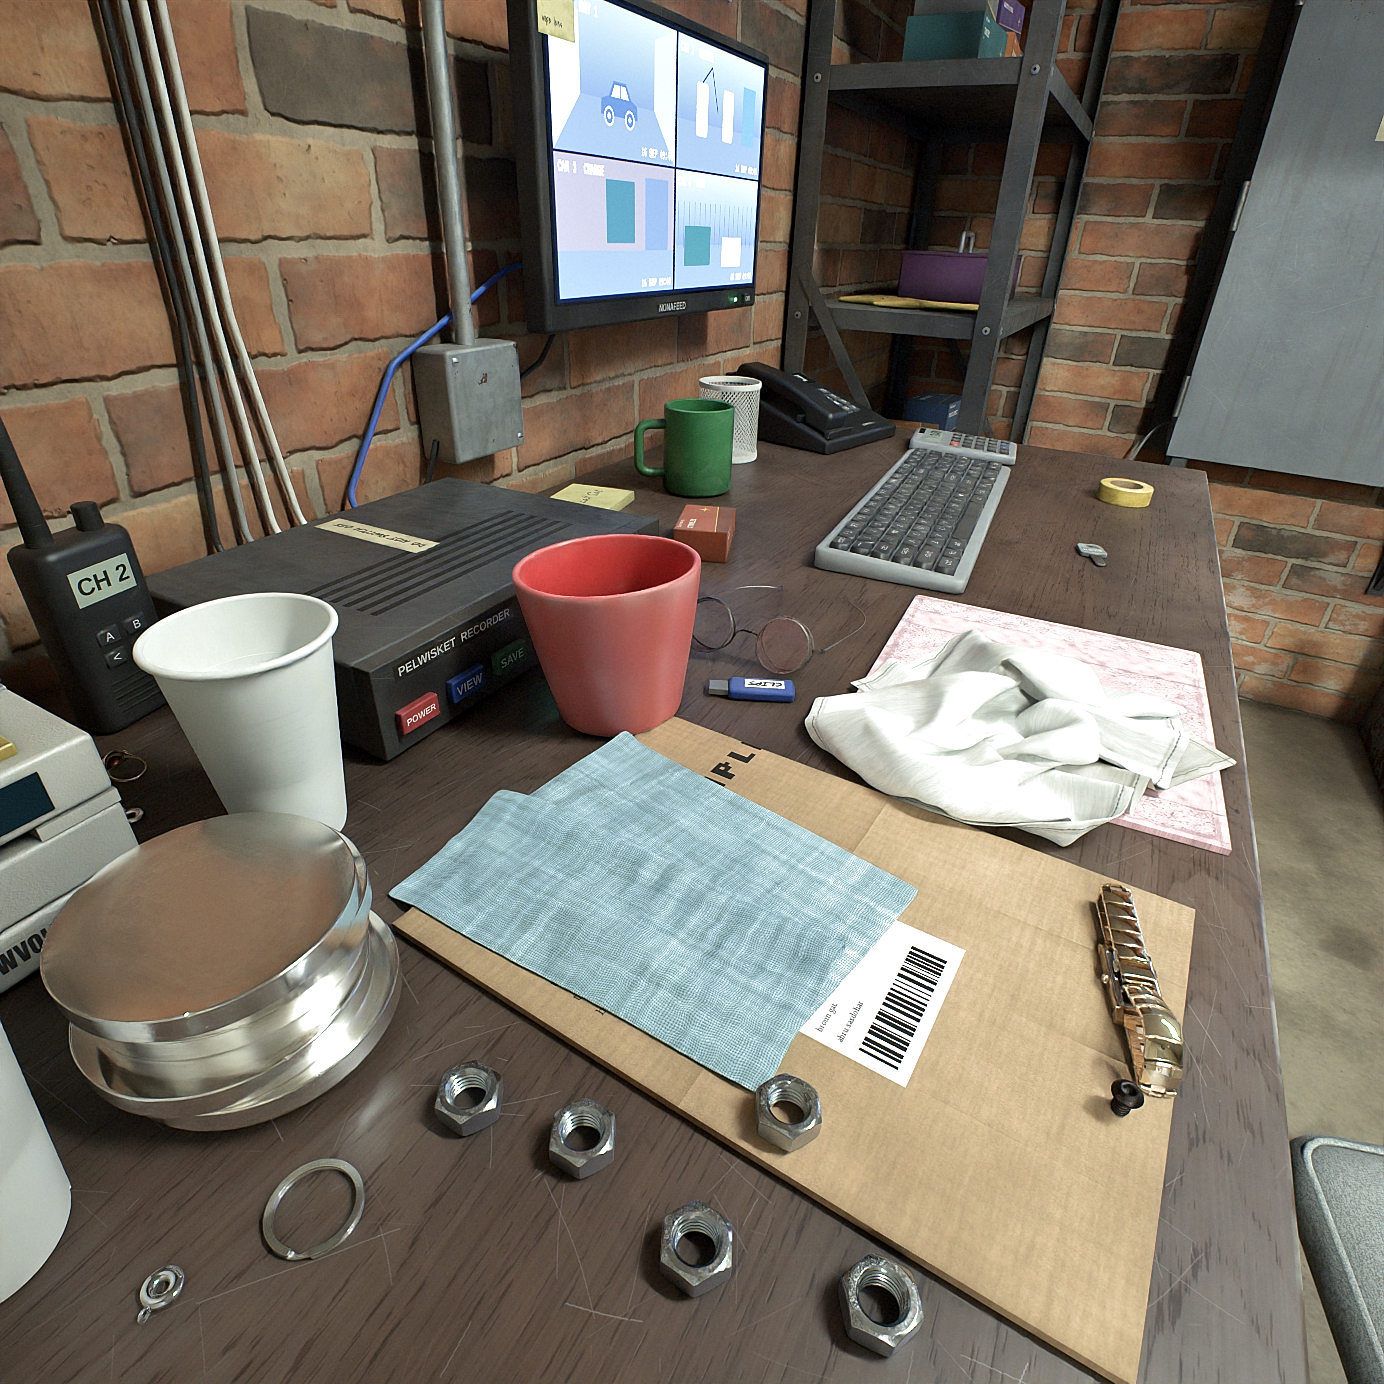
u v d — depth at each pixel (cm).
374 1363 20.7
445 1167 25.4
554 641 43.0
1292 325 144.0
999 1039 29.5
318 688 34.4
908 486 87.5
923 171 181.3
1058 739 43.1
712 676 54.0
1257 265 142.7
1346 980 123.6
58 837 30.2
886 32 143.7
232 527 59.8
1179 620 64.3
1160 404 181.6
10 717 31.0
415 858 37.9
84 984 23.9
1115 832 40.8
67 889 31.0
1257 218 139.7
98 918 26.3
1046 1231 23.7
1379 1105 105.0
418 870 37.0
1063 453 114.1
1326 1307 48.1
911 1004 30.8
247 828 30.5
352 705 43.1
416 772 43.8
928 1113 26.9
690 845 38.4
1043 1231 23.7
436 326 70.3
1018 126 109.1
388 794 42.0
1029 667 46.0
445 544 57.3
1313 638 187.5
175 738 45.9
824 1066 28.4
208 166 51.1
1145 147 162.6
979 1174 25.2
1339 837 154.4
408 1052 28.9
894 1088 27.7
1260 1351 21.3
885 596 66.7
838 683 53.7
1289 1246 23.7
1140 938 32.7
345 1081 27.8
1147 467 108.7
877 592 67.4
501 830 38.5
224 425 56.1
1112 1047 29.3
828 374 165.1
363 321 64.9
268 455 60.8
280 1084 25.5
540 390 86.8
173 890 27.5
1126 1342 21.1
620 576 50.4
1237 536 186.2
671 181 83.2
